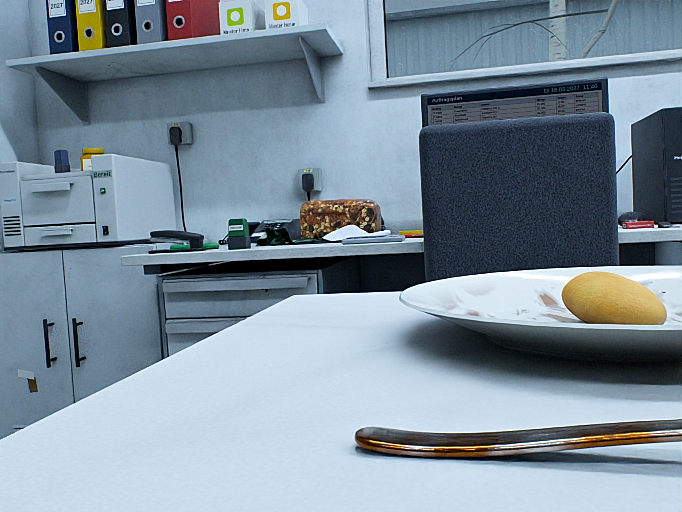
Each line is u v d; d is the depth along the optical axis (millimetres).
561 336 201
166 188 2197
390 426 163
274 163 2230
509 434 141
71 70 2161
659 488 119
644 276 342
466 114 1855
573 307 256
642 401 172
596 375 202
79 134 2364
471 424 161
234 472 139
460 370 218
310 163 2206
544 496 118
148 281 1870
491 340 267
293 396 197
